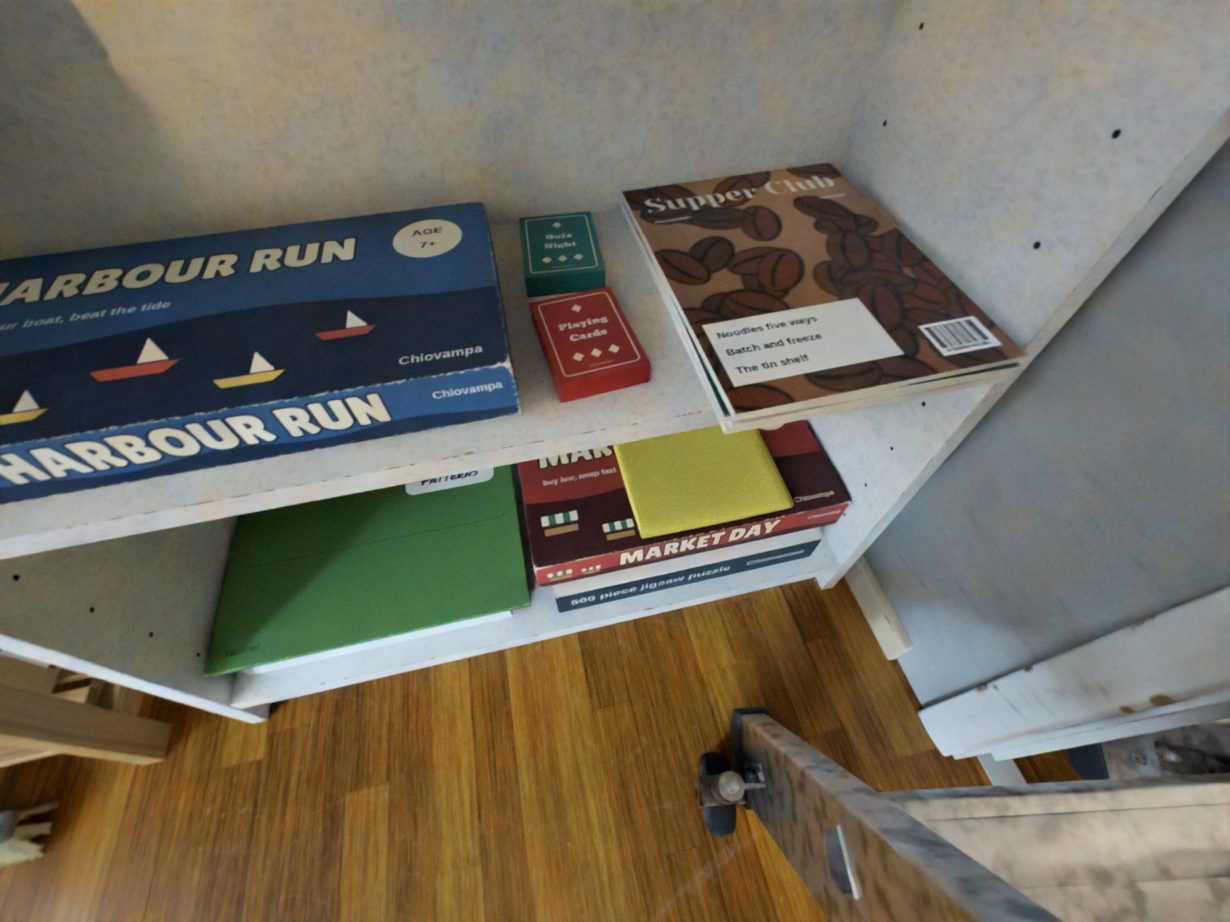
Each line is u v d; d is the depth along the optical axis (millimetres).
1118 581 371
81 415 274
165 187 391
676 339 378
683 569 590
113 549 449
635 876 530
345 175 412
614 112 419
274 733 609
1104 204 291
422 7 343
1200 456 311
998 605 481
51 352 303
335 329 313
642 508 563
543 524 567
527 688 635
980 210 366
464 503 633
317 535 609
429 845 546
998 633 487
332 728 611
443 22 352
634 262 434
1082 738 474
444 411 313
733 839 547
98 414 274
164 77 342
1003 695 482
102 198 388
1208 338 297
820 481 597
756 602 697
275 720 617
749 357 337
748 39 400
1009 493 446
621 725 611
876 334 349
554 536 558
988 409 409
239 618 552
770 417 321
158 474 301
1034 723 457
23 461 273
